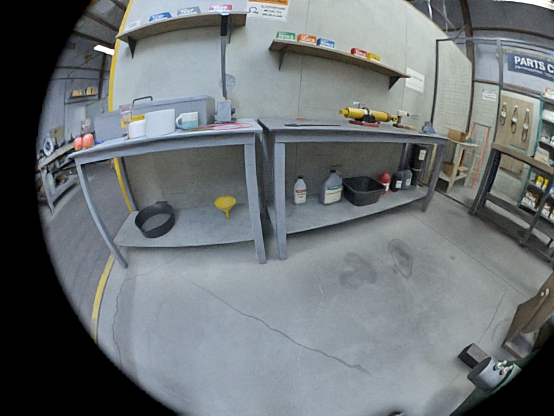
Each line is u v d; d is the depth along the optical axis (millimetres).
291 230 1076
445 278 860
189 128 635
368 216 1628
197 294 653
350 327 627
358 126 1109
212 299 660
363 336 571
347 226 1467
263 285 839
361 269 1019
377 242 1278
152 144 512
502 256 884
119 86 590
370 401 205
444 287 790
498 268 779
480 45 2061
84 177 303
